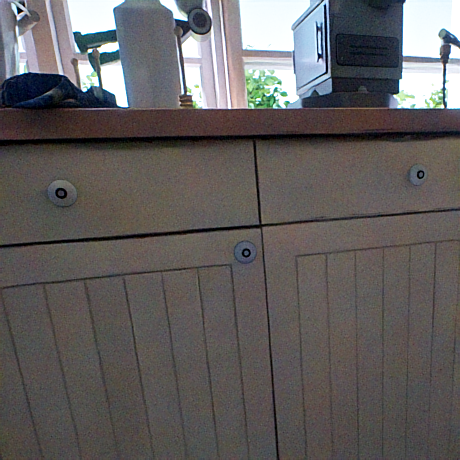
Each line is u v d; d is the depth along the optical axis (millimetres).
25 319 571
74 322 591
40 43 1010
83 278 581
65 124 520
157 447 675
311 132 613
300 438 754
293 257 665
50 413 612
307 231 662
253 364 690
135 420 653
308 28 848
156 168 574
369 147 658
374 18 799
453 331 799
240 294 654
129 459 666
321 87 849
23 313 569
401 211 703
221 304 649
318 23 803
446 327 791
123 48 606
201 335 651
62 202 528
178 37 585
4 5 576
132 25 600
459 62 1312
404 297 746
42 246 556
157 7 603
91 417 631
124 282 599
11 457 610
